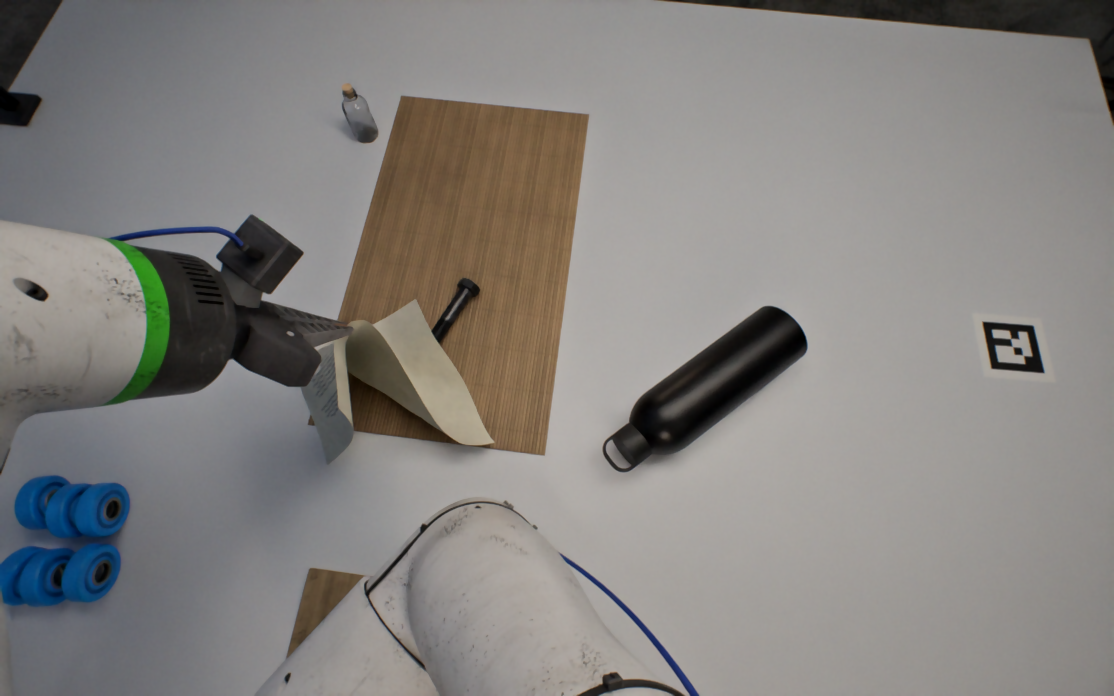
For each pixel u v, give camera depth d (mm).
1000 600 669
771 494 713
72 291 281
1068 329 792
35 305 265
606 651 258
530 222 852
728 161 896
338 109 935
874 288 815
